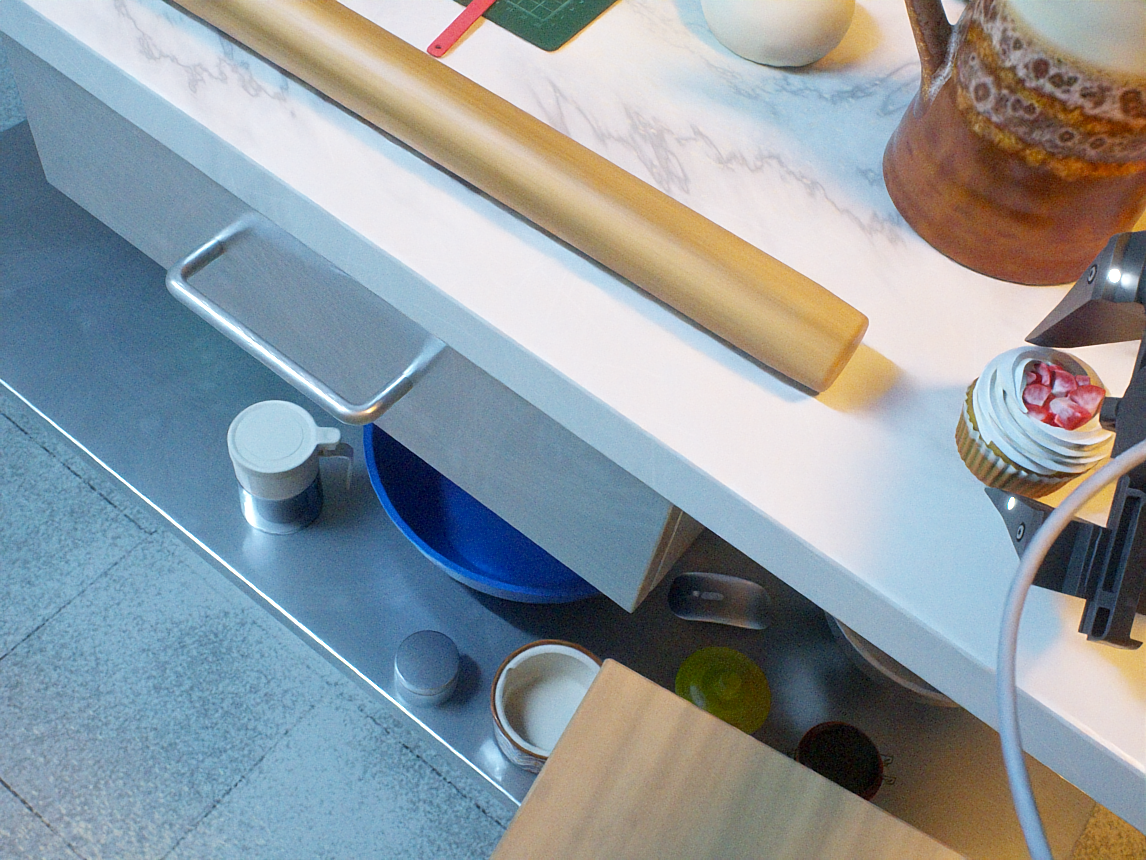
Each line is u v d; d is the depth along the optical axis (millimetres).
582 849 398
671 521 614
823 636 1267
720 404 561
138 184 735
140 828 1260
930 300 616
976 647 506
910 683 1139
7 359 1329
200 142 633
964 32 586
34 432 1510
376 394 670
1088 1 519
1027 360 532
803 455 550
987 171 592
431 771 1334
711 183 644
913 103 642
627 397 556
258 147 616
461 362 630
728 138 667
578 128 655
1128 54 525
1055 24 533
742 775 419
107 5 662
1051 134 562
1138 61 527
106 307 1387
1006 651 279
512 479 678
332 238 611
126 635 1376
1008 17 552
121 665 1356
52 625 1372
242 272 723
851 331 540
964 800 1184
